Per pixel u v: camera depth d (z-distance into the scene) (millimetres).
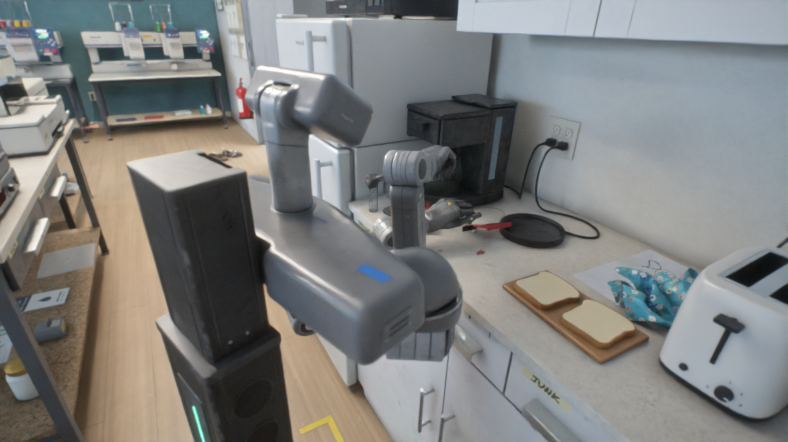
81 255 2331
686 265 1023
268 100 534
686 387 675
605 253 1070
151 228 505
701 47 919
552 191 1363
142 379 1787
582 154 1236
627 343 750
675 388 673
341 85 508
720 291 608
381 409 1527
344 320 414
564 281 905
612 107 1125
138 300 2286
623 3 761
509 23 1001
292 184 579
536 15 929
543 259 1037
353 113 535
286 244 514
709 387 638
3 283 1120
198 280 470
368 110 555
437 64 1317
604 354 723
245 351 543
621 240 1137
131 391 1728
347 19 1147
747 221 912
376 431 1580
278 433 640
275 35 2187
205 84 6239
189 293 482
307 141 580
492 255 1051
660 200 1066
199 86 6209
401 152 740
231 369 527
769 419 622
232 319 523
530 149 1406
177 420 1608
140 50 5151
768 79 831
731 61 877
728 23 633
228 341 529
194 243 453
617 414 626
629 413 628
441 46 1298
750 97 862
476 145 1282
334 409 1666
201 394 547
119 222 3152
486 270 986
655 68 1010
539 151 1375
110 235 2962
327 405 1683
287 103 519
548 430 703
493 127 1226
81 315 1863
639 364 719
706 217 981
